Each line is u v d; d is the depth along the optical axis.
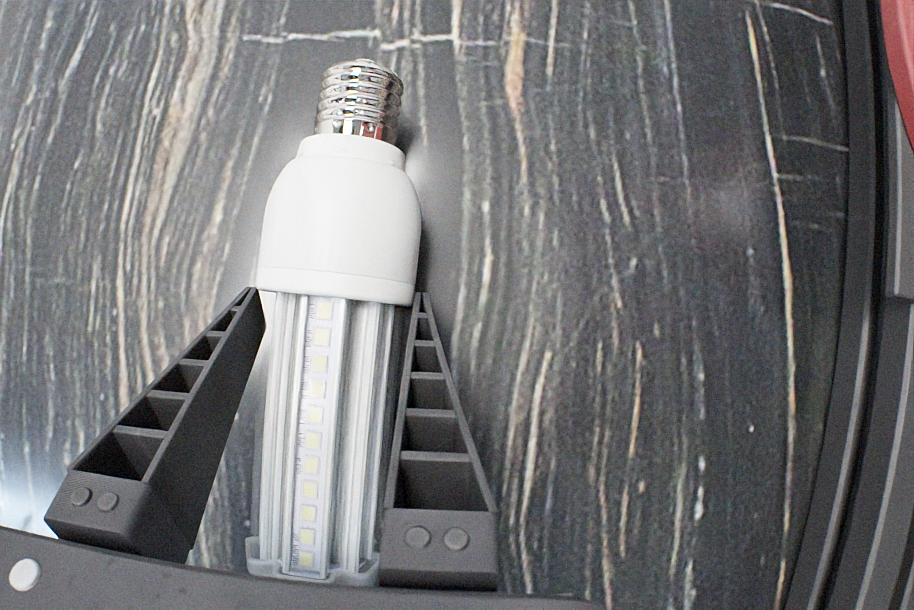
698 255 0.190
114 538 0.087
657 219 0.190
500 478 0.181
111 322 0.179
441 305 0.185
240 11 0.189
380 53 0.190
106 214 0.181
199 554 0.175
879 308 0.175
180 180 0.184
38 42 0.185
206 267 0.182
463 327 0.184
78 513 0.087
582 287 0.187
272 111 0.187
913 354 0.150
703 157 0.193
